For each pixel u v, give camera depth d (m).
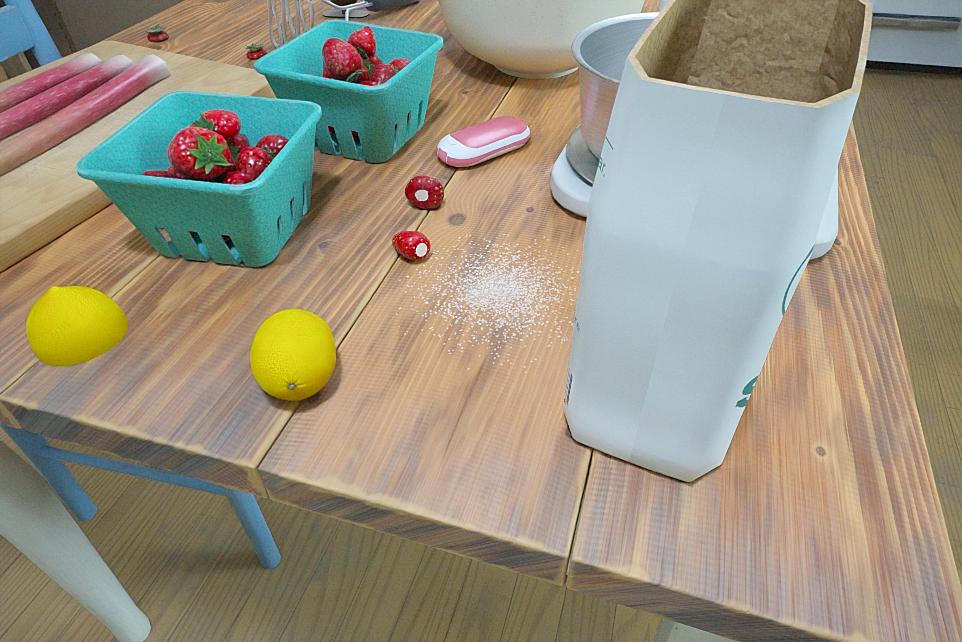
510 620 1.038
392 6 0.913
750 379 0.306
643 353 0.305
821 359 0.422
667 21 0.289
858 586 0.313
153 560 1.119
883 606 0.306
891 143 2.173
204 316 0.456
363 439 0.377
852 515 0.340
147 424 0.387
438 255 0.507
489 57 0.708
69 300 0.417
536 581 1.084
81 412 0.394
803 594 0.310
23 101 0.647
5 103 0.633
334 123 0.587
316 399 0.400
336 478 0.358
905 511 0.342
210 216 0.453
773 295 0.263
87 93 0.663
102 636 1.030
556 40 0.666
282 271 0.493
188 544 1.139
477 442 0.375
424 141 0.645
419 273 0.490
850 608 0.306
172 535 1.152
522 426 0.383
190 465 0.386
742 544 0.328
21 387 0.409
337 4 0.892
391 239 0.523
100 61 0.701
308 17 0.910
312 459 0.367
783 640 0.311
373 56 0.619
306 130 0.485
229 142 0.500
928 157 2.101
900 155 2.114
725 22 0.321
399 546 1.131
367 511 0.357
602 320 0.303
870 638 0.296
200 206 0.447
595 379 0.332
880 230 1.813
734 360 0.285
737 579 0.315
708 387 0.301
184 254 0.496
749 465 0.363
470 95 0.723
